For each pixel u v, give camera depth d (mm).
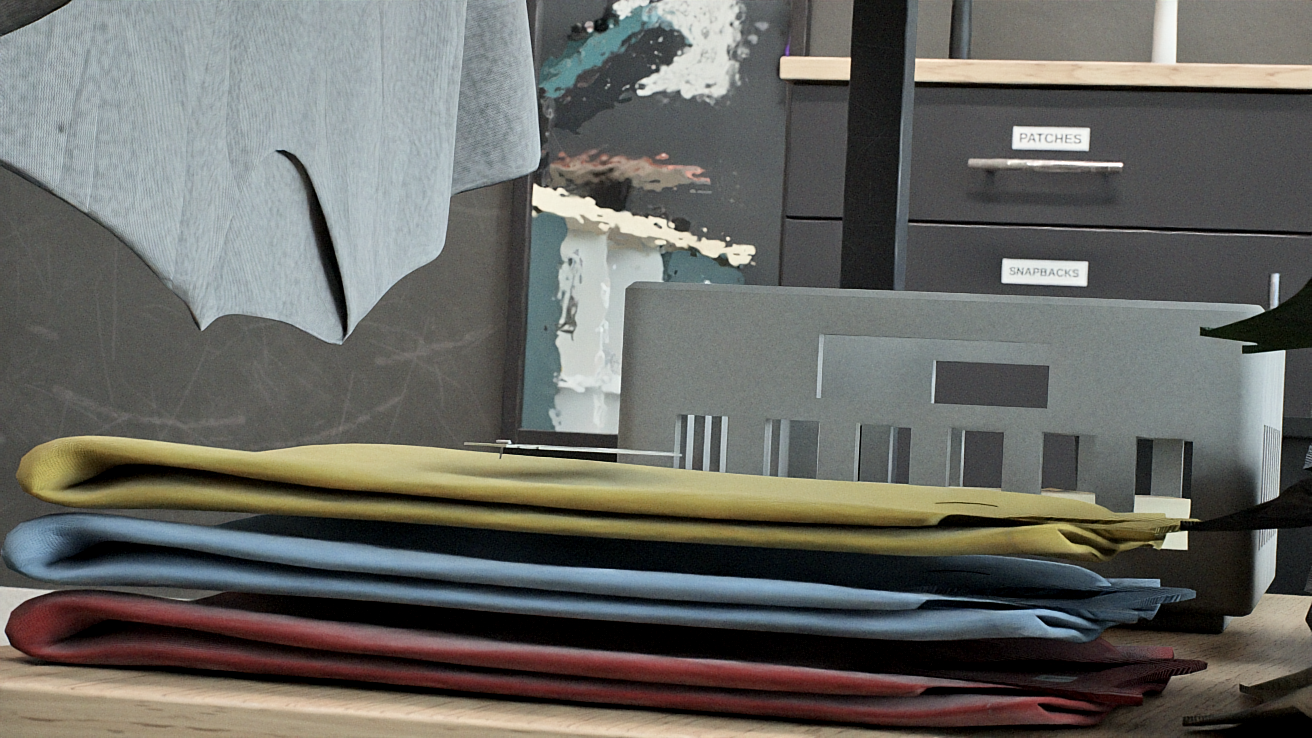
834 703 801
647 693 814
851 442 1320
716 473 1055
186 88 1212
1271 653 1183
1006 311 1306
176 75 1202
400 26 1448
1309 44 3730
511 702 826
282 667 843
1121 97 3366
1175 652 1161
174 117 1202
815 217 3461
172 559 863
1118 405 1294
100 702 804
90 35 1138
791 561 1001
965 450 3400
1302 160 3314
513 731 774
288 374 4063
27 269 4166
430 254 1487
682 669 807
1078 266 3372
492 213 3996
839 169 3446
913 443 1314
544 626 981
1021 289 3389
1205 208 3339
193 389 4098
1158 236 3352
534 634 953
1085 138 3374
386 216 1427
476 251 4000
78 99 1134
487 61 1560
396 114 1442
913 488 1032
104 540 873
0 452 4169
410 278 4022
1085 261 3372
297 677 870
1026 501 1013
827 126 3451
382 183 1423
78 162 1136
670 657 817
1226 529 850
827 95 3452
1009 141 3397
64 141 1129
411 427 4016
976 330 1309
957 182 3411
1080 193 3375
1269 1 3743
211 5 1233
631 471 1048
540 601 825
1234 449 1283
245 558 853
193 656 852
